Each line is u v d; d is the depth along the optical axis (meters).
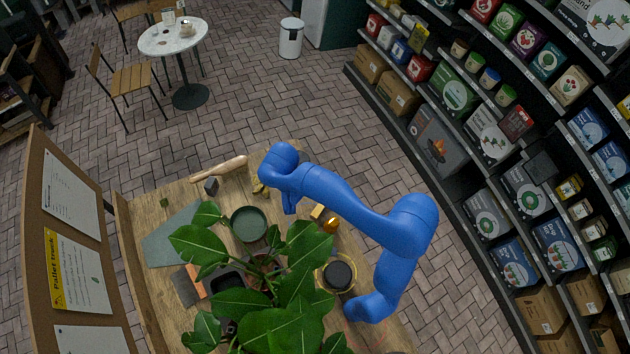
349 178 2.248
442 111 1.952
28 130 1.797
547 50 1.079
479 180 2.313
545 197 1.443
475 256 2.096
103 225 0.763
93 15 2.774
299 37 2.566
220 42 2.769
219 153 2.121
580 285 1.330
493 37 1.289
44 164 0.487
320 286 1.052
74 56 2.339
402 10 1.920
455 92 1.801
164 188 1.095
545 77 1.162
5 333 1.067
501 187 1.763
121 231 0.865
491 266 1.972
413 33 1.799
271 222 1.130
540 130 1.528
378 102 2.522
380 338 1.000
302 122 2.419
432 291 1.951
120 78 1.732
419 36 1.764
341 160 2.312
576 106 1.194
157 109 2.200
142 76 1.775
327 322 0.994
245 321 0.570
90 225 0.667
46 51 1.741
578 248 1.304
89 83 2.193
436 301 1.925
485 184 2.236
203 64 2.556
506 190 1.732
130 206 1.024
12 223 1.417
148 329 0.753
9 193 1.504
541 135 1.503
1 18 1.710
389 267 0.569
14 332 1.100
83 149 1.870
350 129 2.487
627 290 0.995
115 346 0.539
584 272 1.368
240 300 0.617
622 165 0.934
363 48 2.487
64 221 0.527
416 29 1.755
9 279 1.240
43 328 0.320
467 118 1.989
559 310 1.624
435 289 1.962
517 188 1.636
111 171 1.851
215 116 2.277
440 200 2.275
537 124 1.551
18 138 1.731
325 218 1.185
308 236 0.801
